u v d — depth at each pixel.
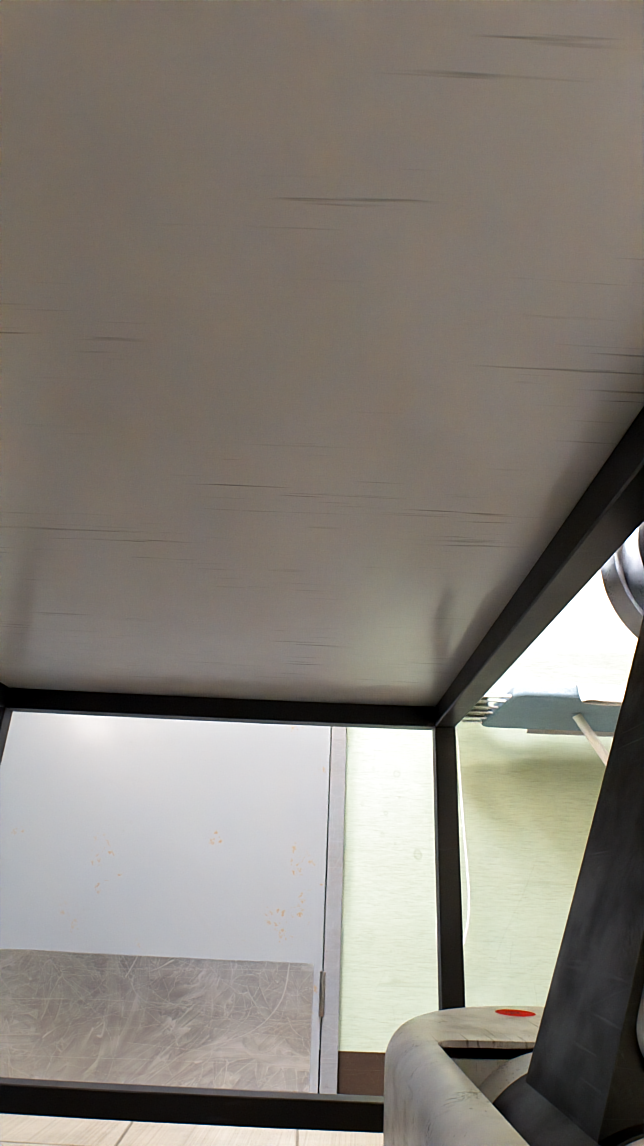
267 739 1.827
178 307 0.329
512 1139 0.254
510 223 0.279
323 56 0.224
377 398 0.385
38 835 1.705
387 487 0.472
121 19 0.217
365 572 0.602
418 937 1.673
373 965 1.644
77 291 0.322
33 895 1.647
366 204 0.274
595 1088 0.295
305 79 0.231
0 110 0.244
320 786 1.779
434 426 0.407
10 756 1.786
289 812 1.749
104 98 0.239
